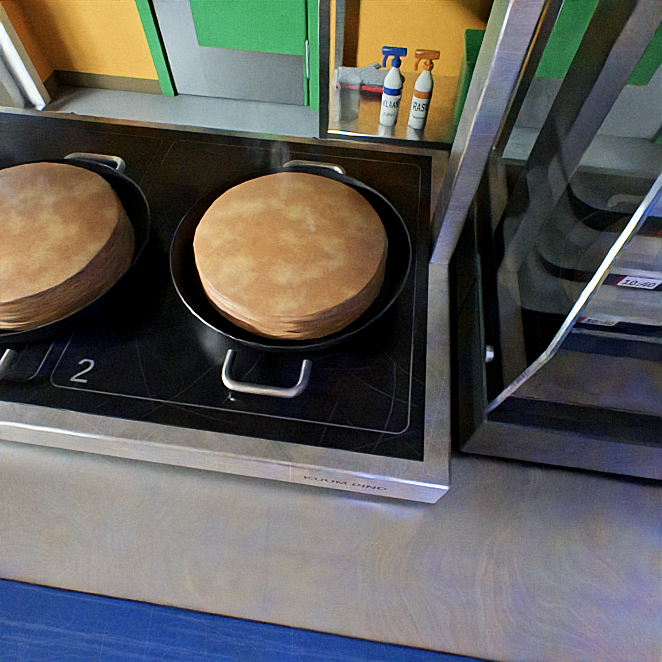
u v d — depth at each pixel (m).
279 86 2.290
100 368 0.433
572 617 0.405
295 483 0.463
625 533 0.443
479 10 1.884
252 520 0.444
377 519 0.446
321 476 0.405
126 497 0.453
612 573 0.424
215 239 0.454
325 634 0.379
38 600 0.388
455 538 0.438
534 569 0.425
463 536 0.439
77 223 0.457
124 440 0.400
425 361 0.443
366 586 0.415
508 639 0.396
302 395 0.422
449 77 2.084
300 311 0.409
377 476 0.386
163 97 2.392
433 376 0.438
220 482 0.463
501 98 0.348
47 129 0.629
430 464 0.392
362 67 2.015
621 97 0.397
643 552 0.434
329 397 0.421
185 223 0.487
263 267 0.435
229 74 2.274
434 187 0.583
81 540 0.432
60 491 0.455
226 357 0.417
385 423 0.408
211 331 0.457
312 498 0.456
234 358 0.420
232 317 0.444
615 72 0.433
